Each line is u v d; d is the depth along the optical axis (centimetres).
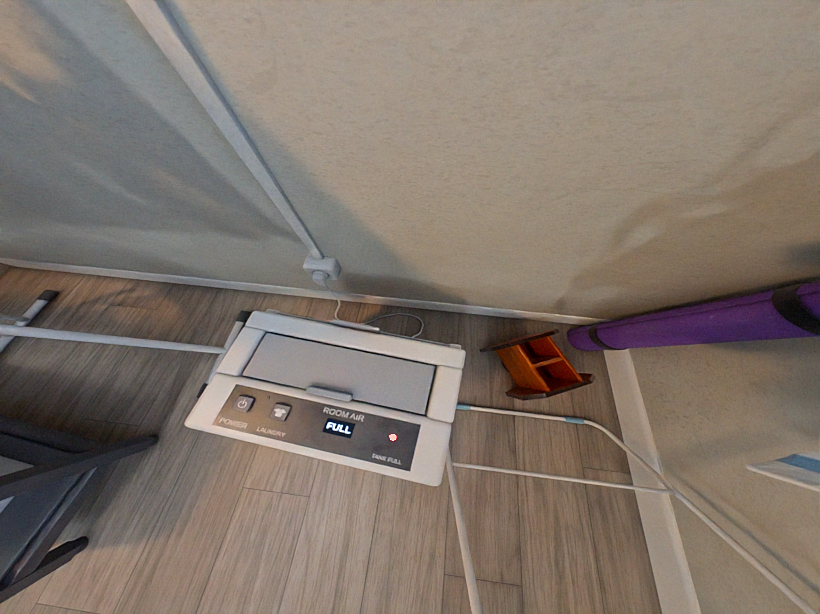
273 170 30.1
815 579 37.7
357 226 40.6
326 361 32.2
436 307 84.8
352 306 88.9
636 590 56.1
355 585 56.1
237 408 28.8
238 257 61.0
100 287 91.8
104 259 75.8
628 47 15.7
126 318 86.1
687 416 57.2
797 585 39.2
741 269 40.4
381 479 65.3
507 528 60.9
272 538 59.7
